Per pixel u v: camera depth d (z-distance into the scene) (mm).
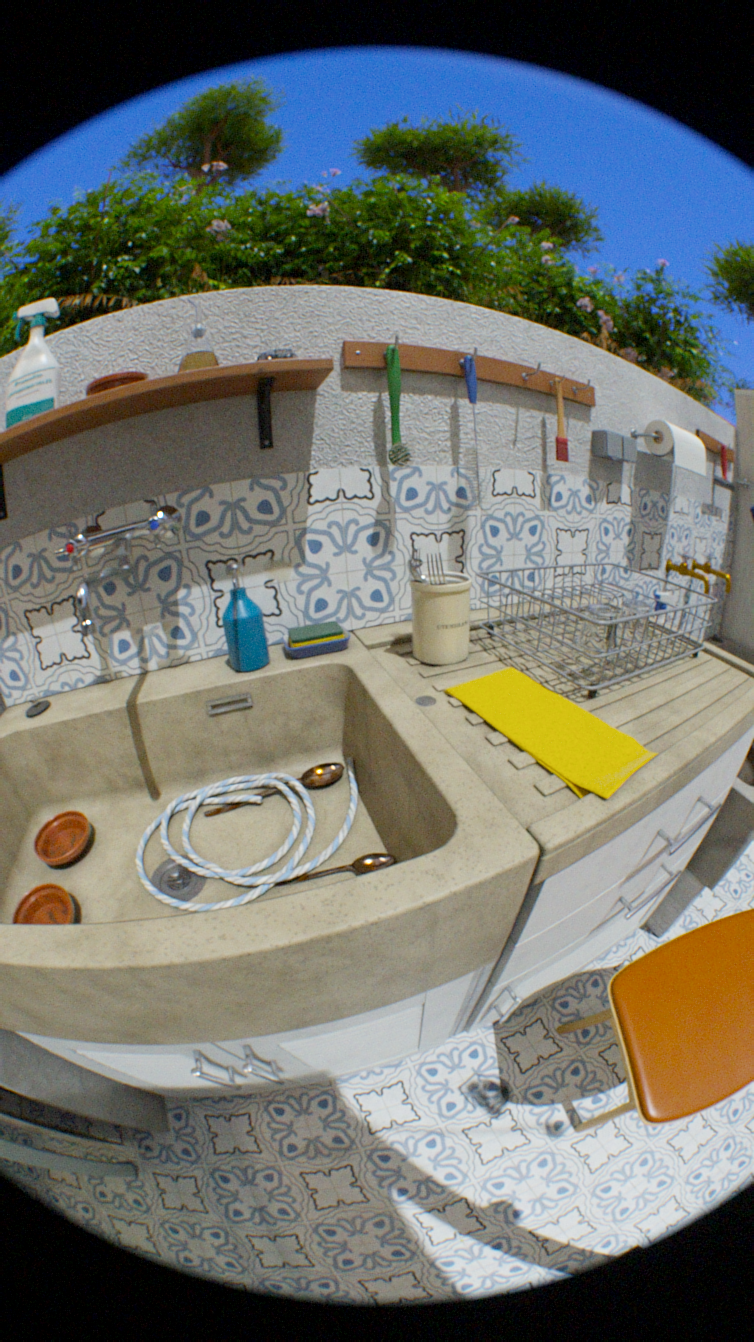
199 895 472
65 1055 267
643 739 434
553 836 314
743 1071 183
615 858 415
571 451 810
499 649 719
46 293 642
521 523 842
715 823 684
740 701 462
